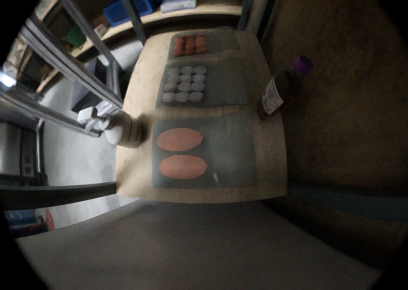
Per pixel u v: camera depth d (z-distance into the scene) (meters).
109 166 0.525
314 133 0.248
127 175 0.290
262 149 0.305
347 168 0.141
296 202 0.300
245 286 0.067
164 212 0.303
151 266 0.094
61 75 0.734
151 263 0.100
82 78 0.239
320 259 0.066
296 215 0.285
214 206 0.374
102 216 0.190
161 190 0.285
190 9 0.523
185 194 0.284
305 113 0.279
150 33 0.734
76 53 0.510
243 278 0.080
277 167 0.296
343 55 0.110
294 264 0.080
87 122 0.424
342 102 0.149
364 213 0.057
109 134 0.209
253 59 0.366
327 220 0.162
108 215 0.206
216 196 0.283
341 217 0.126
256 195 0.283
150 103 0.331
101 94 0.352
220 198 0.282
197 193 0.284
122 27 0.514
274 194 0.282
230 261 0.116
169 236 0.181
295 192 0.246
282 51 0.329
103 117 0.186
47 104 0.649
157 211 0.304
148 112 0.325
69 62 0.154
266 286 0.060
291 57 0.291
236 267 0.103
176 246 0.152
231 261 0.116
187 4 0.484
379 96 0.058
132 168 0.294
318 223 0.187
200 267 0.106
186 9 0.523
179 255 0.129
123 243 0.126
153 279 0.071
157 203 0.377
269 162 0.299
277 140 0.310
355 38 0.061
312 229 0.200
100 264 0.060
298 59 0.133
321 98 0.210
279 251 0.117
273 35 0.352
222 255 0.132
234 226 0.228
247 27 0.600
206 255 0.133
